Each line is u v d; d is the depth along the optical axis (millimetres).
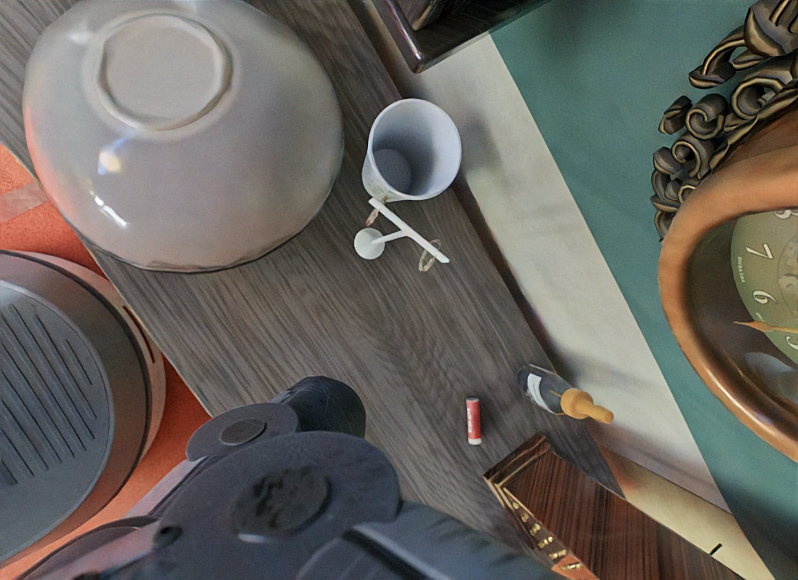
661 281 211
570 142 323
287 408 117
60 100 325
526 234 473
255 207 353
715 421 361
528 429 555
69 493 860
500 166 442
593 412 432
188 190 330
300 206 377
